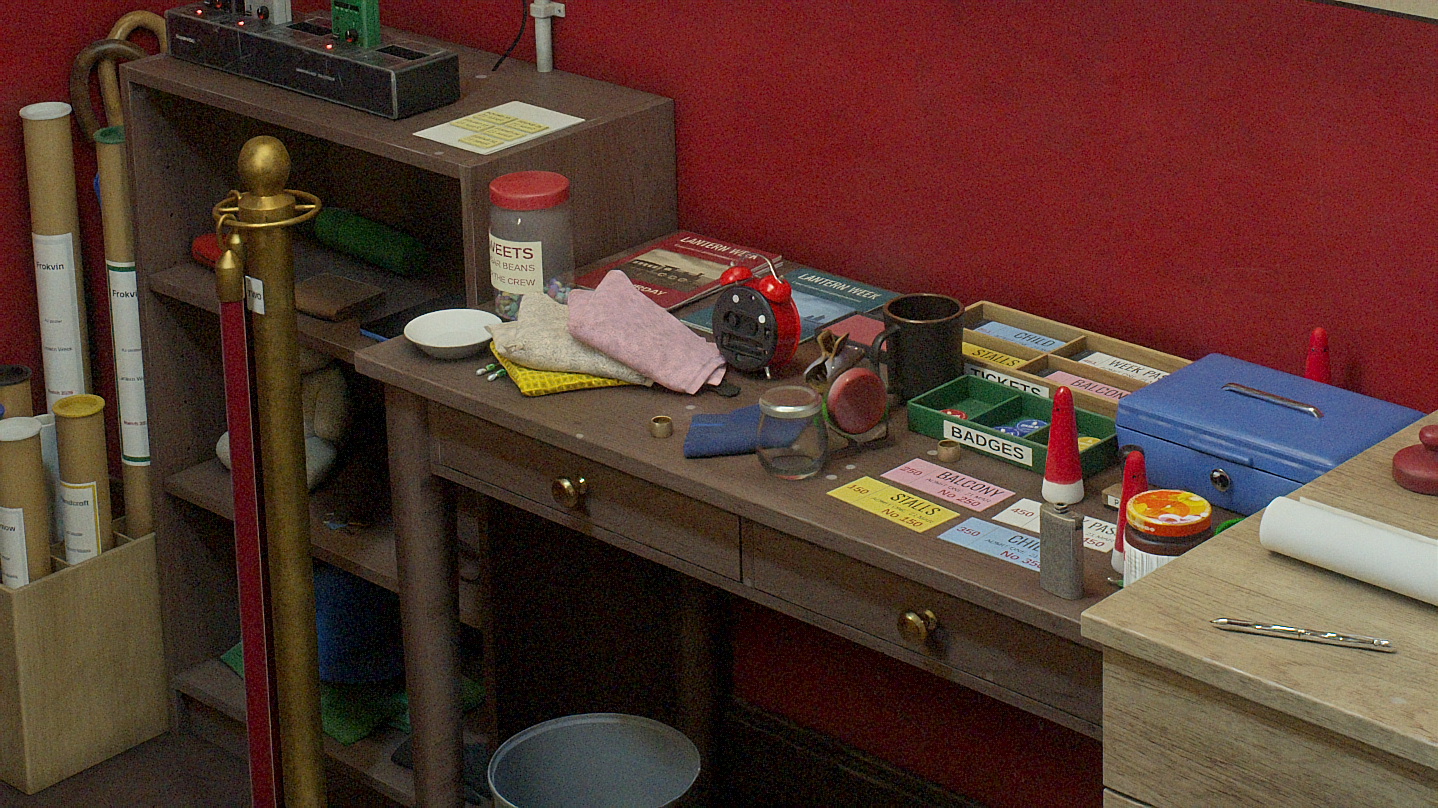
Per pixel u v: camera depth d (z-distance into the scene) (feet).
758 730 12.479
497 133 11.722
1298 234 10.189
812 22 11.532
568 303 10.896
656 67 12.177
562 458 10.573
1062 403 9.603
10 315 13.726
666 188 12.185
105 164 13.066
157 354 13.168
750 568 10.030
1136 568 8.793
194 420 13.373
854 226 11.599
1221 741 7.899
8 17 13.467
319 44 12.296
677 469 10.008
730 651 12.589
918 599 9.513
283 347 11.531
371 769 12.680
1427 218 9.830
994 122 11.008
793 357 10.905
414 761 11.493
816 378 10.640
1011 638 9.273
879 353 10.319
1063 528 8.989
